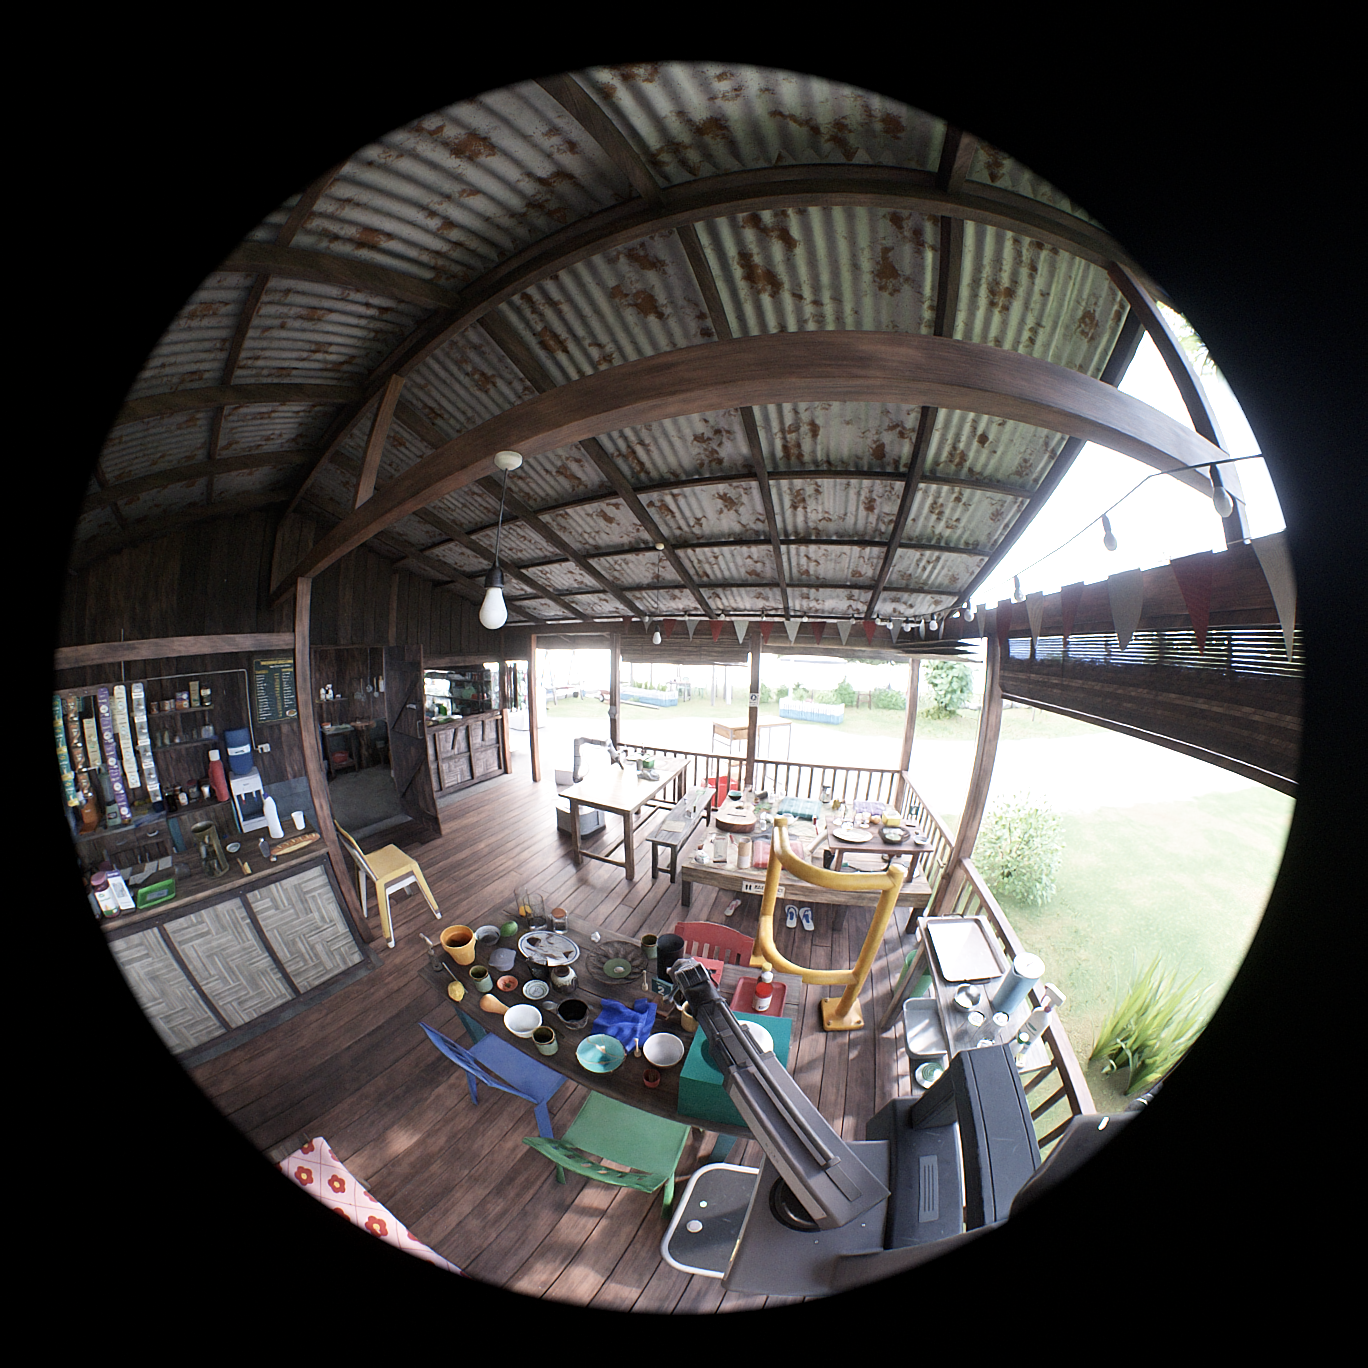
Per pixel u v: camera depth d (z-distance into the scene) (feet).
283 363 1.616
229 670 5.060
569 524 8.486
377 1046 2.655
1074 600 2.448
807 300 2.542
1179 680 1.067
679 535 8.638
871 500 6.086
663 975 3.517
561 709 36.594
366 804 11.279
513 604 14.151
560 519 8.288
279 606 6.536
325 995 3.050
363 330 2.084
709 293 2.435
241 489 3.675
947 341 1.002
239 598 5.153
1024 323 1.512
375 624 10.149
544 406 1.878
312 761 4.502
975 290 1.502
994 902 3.818
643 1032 2.766
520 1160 1.663
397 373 2.841
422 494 2.469
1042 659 3.500
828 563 8.768
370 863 5.692
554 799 14.635
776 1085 1.123
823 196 0.946
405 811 11.133
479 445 2.112
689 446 5.574
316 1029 2.250
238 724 5.366
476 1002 2.773
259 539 5.411
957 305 1.821
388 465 5.665
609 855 9.982
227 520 4.174
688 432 5.271
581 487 7.006
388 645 10.758
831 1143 0.722
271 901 2.756
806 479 5.929
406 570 11.201
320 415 3.366
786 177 0.945
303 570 4.086
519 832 11.495
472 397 4.315
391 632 10.840
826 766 11.841
